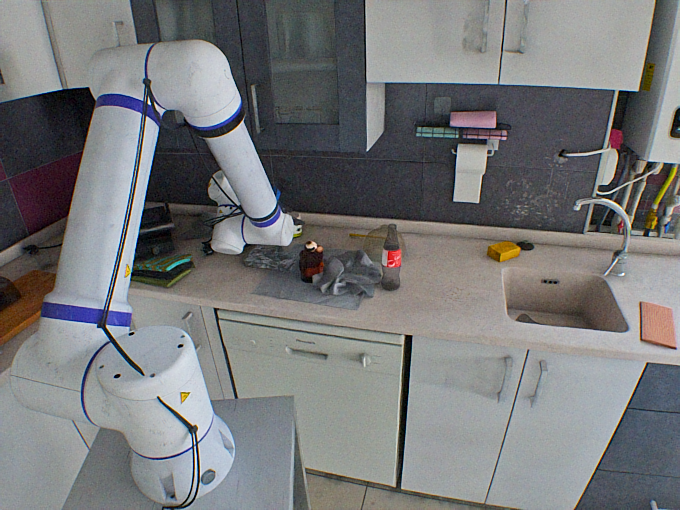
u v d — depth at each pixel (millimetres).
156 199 1921
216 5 1134
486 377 1176
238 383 1465
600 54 957
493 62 1032
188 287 1348
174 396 633
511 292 1435
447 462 1396
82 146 1865
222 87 807
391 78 1116
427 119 1450
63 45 1311
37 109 1613
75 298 683
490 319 1149
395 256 1237
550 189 1451
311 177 1669
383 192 1622
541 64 1005
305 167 1655
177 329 707
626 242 1299
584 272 1345
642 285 1260
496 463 1356
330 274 1323
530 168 1436
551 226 1513
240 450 811
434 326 1133
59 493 1197
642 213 1658
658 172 1457
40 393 654
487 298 1239
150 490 695
